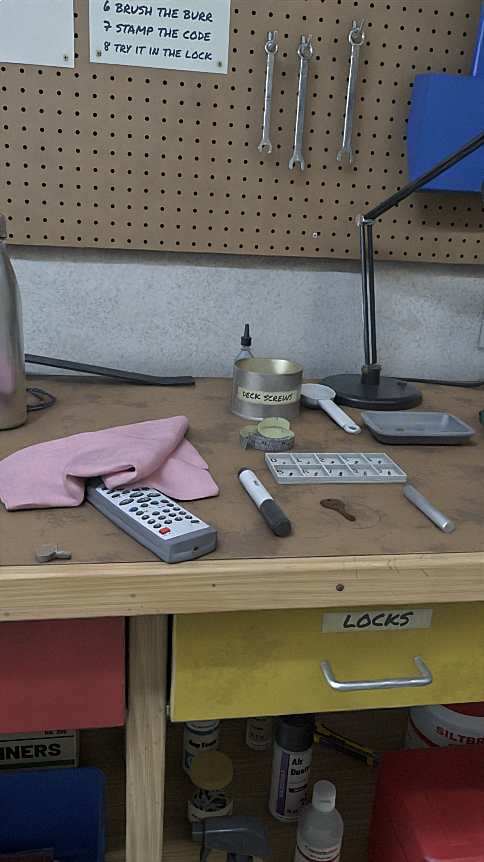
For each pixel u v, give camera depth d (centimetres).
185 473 74.7
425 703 71.3
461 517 71.2
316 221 112.7
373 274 110.8
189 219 109.6
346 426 95.3
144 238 109.4
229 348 119.5
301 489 75.9
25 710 64.0
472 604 68.1
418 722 121.3
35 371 115.6
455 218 116.2
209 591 59.3
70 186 105.3
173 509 64.3
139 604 58.6
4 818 106.3
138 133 104.4
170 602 59.1
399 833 100.1
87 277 112.1
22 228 106.2
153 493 67.2
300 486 76.6
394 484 78.7
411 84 108.3
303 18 102.9
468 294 123.2
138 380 112.0
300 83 103.5
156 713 68.6
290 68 104.8
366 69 106.5
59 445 76.5
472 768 106.5
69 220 106.8
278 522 64.4
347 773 128.8
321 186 111.1
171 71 102.4
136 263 112.6
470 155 107.6
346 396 107.5
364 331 111.2
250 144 107.4
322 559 61.3
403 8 104.6
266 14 102.0
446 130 105.5
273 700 68.1
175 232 109.9
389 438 90.4
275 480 77.9
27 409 96.7
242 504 71.3
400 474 80.5
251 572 59.3
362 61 106.1
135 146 104.9
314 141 108.7
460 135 106.1
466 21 106.6
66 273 111.4
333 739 134.5
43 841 108.7
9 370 86.4
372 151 110.6
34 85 100.3
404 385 114.0
